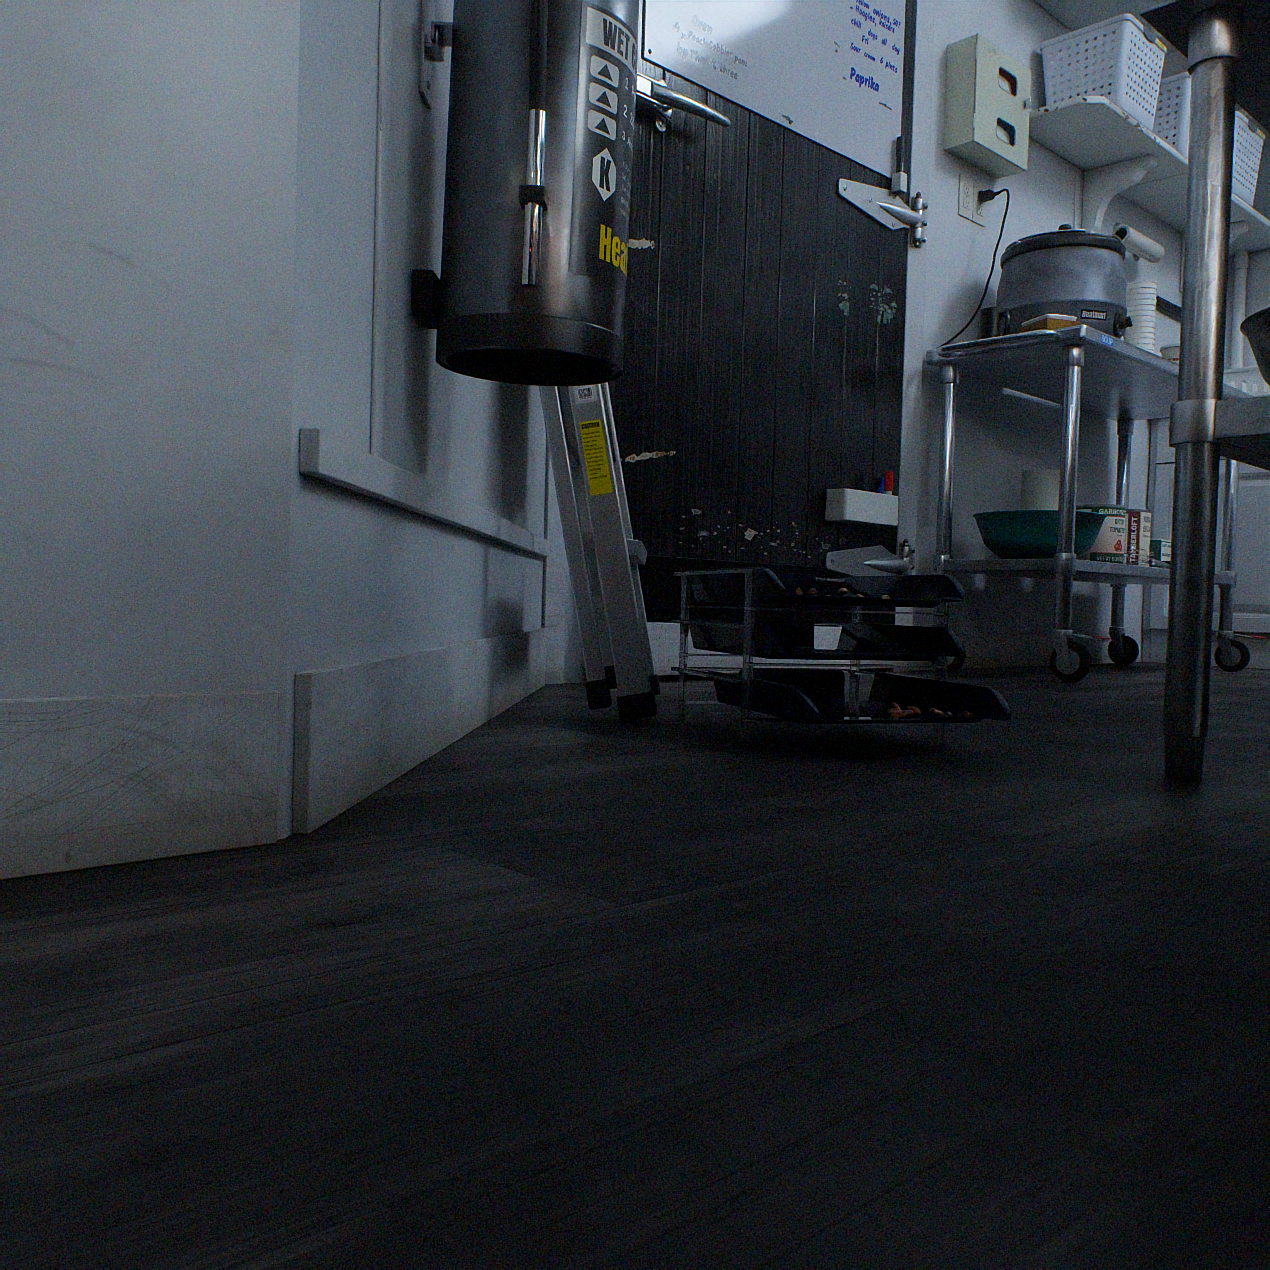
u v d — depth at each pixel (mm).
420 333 1090
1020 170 3161
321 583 808
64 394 642
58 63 632
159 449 679
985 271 3211
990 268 3230
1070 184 3539
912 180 2870
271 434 728
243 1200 302
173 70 676
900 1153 339
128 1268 270
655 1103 368
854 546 2764
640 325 2240
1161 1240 295
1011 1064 408
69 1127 340
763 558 2528
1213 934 583
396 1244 283
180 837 686
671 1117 358
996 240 3246
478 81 1000
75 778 643
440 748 1185
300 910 578
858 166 2710
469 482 1368
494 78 991
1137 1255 288
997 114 3040
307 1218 294
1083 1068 406
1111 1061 413
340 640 858
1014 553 2925
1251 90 1275
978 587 3258
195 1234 285
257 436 721
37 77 625
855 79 2677
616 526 1517
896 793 1000
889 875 691
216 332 700
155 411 677
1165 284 4065
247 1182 311
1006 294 3014
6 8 613
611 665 1881
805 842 781
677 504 2332
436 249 1149
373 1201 303
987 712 1306
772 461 2536
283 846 722
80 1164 318
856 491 2651
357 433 887
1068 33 3260
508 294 990
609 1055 405
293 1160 324
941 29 3006
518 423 1766
